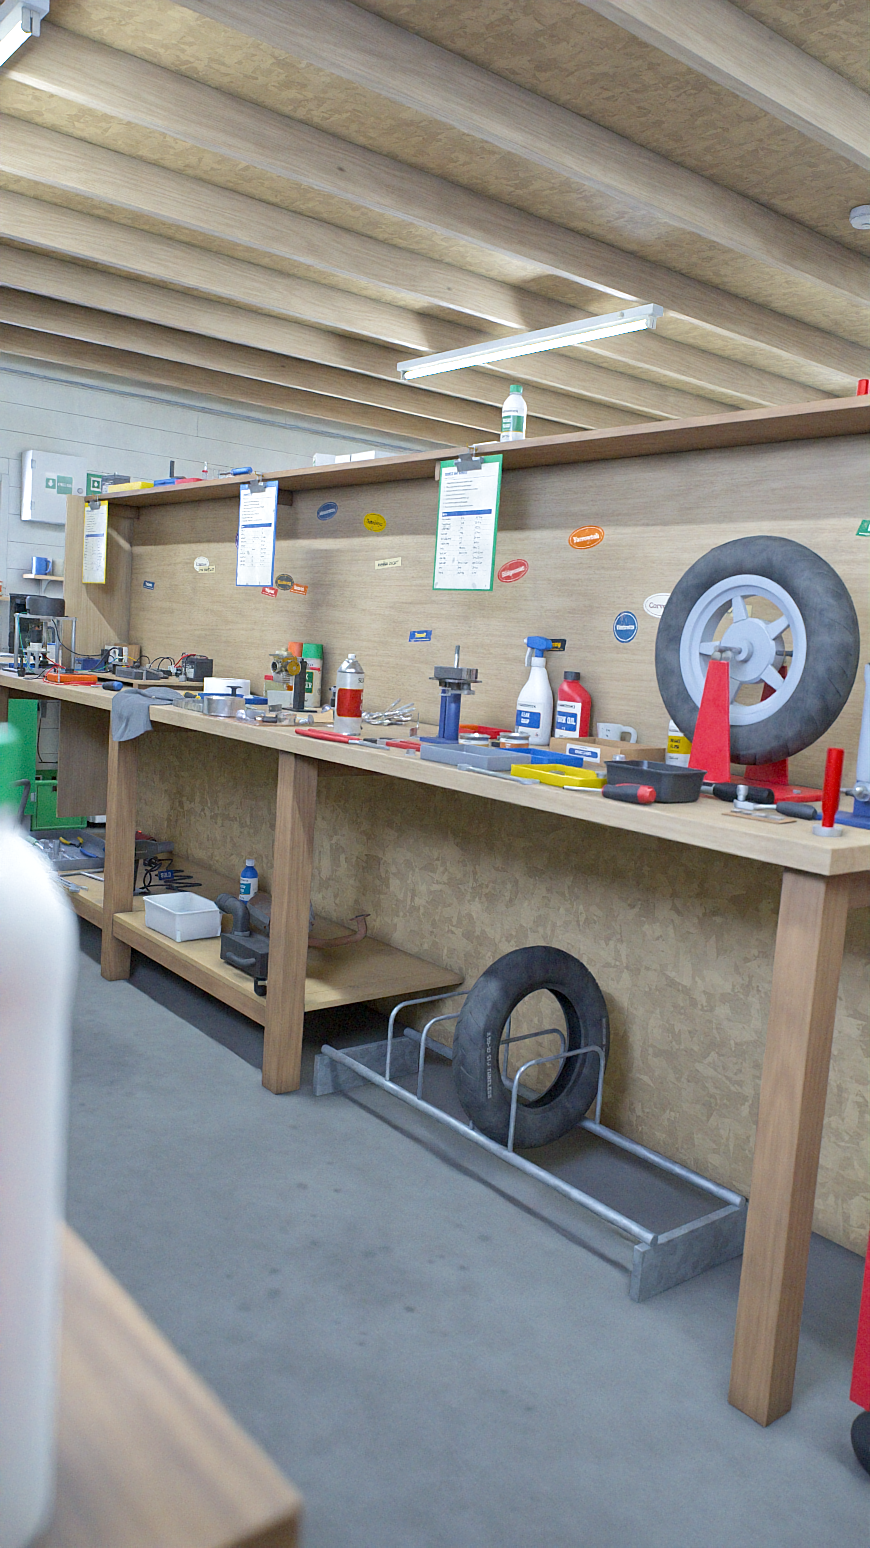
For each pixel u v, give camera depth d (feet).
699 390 20.065
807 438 7.518
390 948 11.098
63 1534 1.115
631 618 8.732
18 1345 1.035
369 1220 7.353
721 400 20.733
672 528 8.412
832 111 8.971
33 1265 1.038
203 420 22.106
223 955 10.234
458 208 11.722
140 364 20.087
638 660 8.689
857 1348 5.191
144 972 12.137
